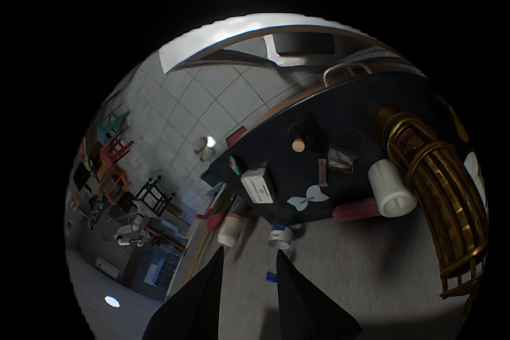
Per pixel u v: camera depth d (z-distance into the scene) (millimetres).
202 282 61
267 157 278
